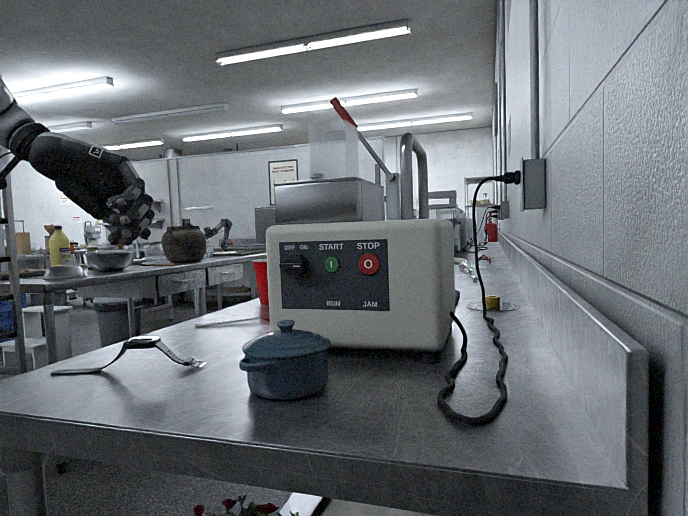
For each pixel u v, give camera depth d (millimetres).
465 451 376
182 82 6531
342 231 637
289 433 422
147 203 736
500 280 1497
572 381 521
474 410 458
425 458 367
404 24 4806
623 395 320
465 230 3143
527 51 1302
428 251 602
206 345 767
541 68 975
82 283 2131
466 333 784
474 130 10351
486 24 4997
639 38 348
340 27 4939
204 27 4820
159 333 875
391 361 636
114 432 455
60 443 479
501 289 1292
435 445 388
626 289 392
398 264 616
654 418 329
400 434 411
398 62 6052
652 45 321
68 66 5769
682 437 281
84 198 749
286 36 5117
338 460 382
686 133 269
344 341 648
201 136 9878
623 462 323
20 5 4232
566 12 662
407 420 440
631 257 377
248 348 516
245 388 548
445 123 9771
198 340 805
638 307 361
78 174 734
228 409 484
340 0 4357
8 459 559
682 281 277
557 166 772
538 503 335
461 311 985
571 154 640
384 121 9382
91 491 1917
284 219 696
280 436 416
